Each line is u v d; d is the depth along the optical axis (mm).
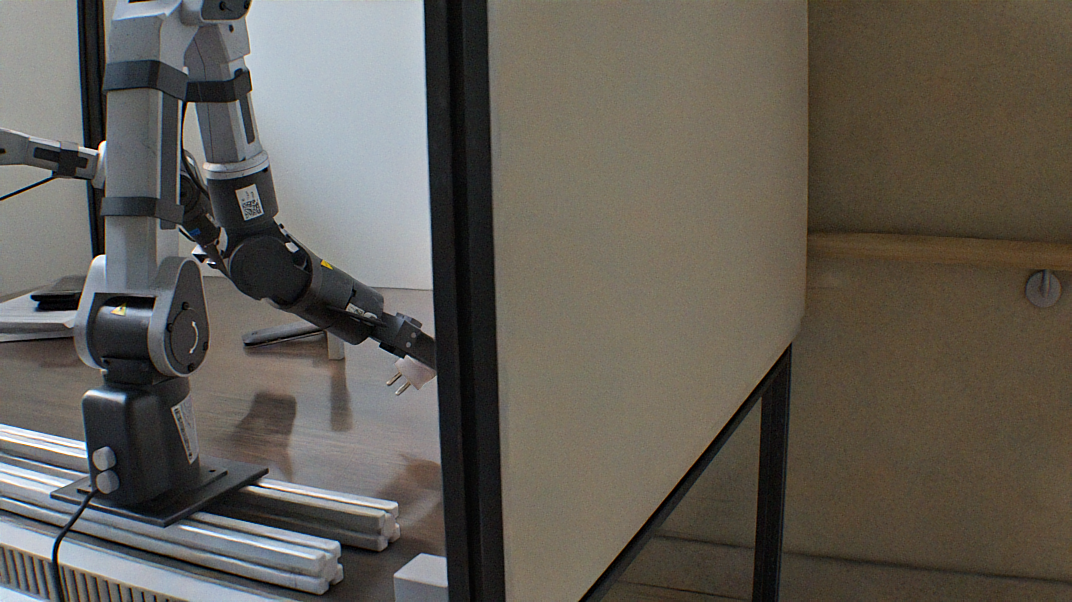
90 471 772
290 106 1829
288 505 793
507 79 563
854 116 1552
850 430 1649
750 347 1182
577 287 677
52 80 1915
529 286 607
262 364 1316
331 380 1237
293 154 1845
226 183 879
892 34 1502
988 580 1574
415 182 1755
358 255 1830
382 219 1795
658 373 854
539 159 609
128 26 755
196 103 864
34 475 835
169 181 774
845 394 1642
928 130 1508
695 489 1783
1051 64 1411
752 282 1170
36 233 1913
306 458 970
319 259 960
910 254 1484
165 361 752
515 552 613
